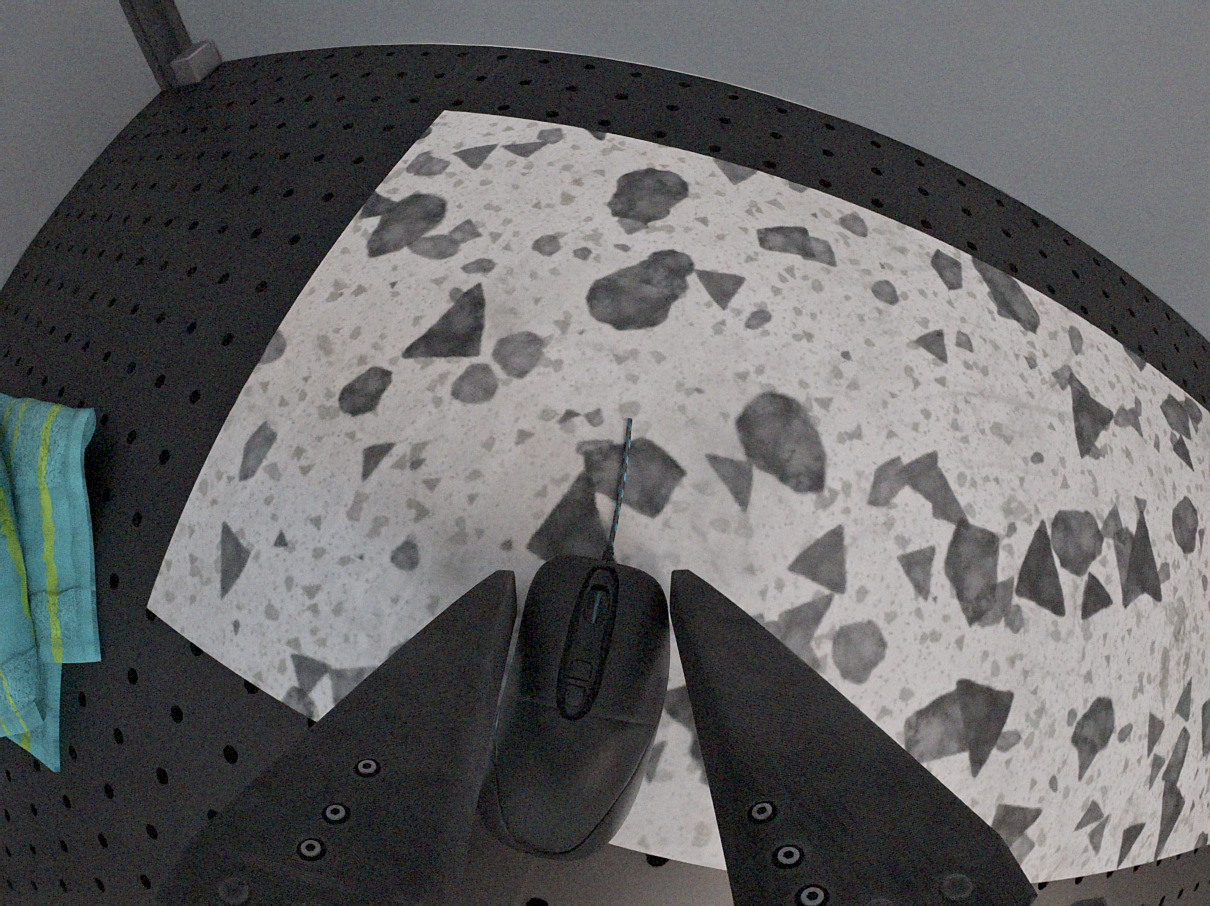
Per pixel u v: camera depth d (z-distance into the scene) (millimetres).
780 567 153
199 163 230
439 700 86
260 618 144
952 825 51
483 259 192
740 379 174
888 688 139
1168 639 136
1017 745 129
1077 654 138
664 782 131
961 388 176
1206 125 103
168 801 120
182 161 233
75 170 238
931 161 229
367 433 166
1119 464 165
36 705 113
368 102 239
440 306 184
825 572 152
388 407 170
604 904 119
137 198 224
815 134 229
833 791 63
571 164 211
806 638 145
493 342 178
